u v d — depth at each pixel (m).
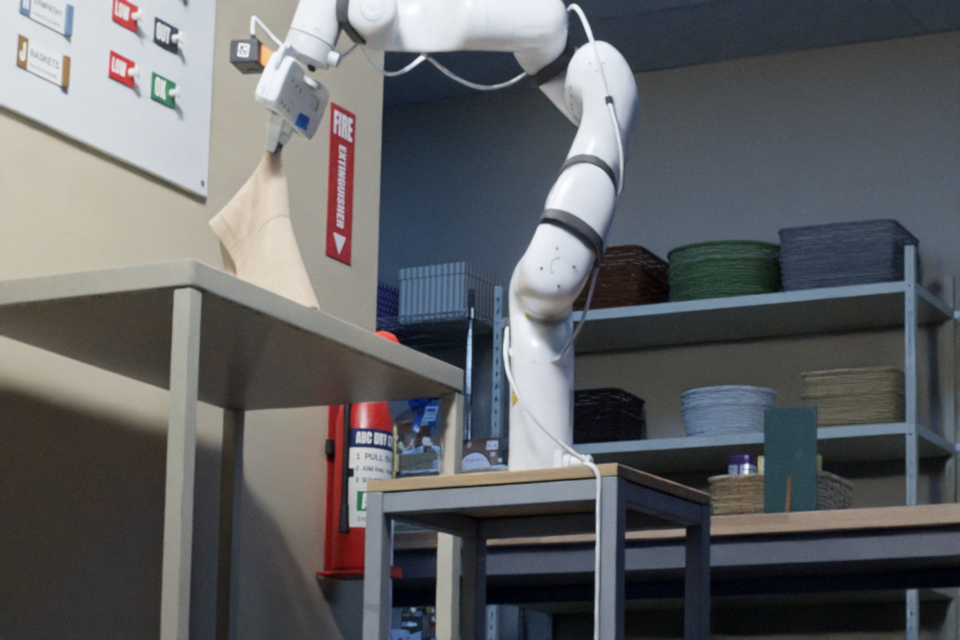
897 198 8.223
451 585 3.857
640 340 8.469
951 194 8.133
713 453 8.031
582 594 6.809
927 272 8.128
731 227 8.497
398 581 6.847
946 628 7.891
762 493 6.246
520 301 3.594
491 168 8.992
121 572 3.909
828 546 5.667
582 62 3.650
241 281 3.363
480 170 9.013
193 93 4.163
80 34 3.879
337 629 4.501
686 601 3.560
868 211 8.265
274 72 3.610
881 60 8.333
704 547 3.568
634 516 3.629
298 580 4.390
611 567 3.322
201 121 4.180
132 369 3.805
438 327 8.700
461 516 3.726
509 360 8.823
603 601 3.320
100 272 3.328
